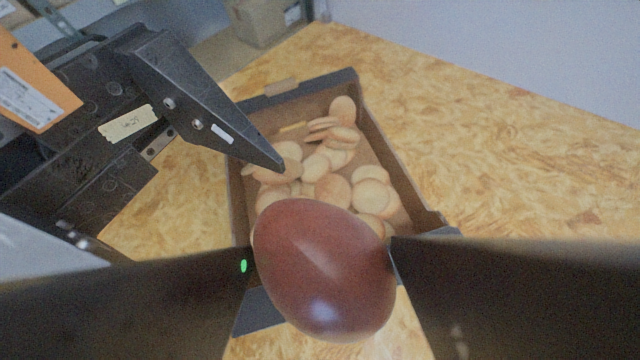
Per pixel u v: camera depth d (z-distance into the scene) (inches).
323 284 3.15
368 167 17.13
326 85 16.70
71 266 3.15
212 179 19.76
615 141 15.89
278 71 26.13
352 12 26.86
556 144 16.45
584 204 14.19
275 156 5.24
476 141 17.59
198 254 2.65
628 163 15.01
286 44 28.73
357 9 26.11
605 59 15.05
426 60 23.14
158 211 18.96
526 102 18.68
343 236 3.47
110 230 18.76
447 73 21.75
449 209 15.33
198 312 2.45
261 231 3.97
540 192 14.96
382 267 3.47
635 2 12.87
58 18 25.86
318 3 28.27
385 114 20.40
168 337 1.99
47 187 4.27
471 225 14.61
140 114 5.36
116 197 5.42
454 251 1.98
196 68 4.71
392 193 15.87
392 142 18.77
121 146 5.22
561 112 17.70
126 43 4.58
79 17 26.92
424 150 17.91
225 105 4.87
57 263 3.08
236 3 42.72
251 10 40.37
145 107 5.41
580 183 14.85
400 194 15.55
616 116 16.42
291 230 3.61
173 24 47.71
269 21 43.81
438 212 11.18
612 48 14.53
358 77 16.69
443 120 19.07
